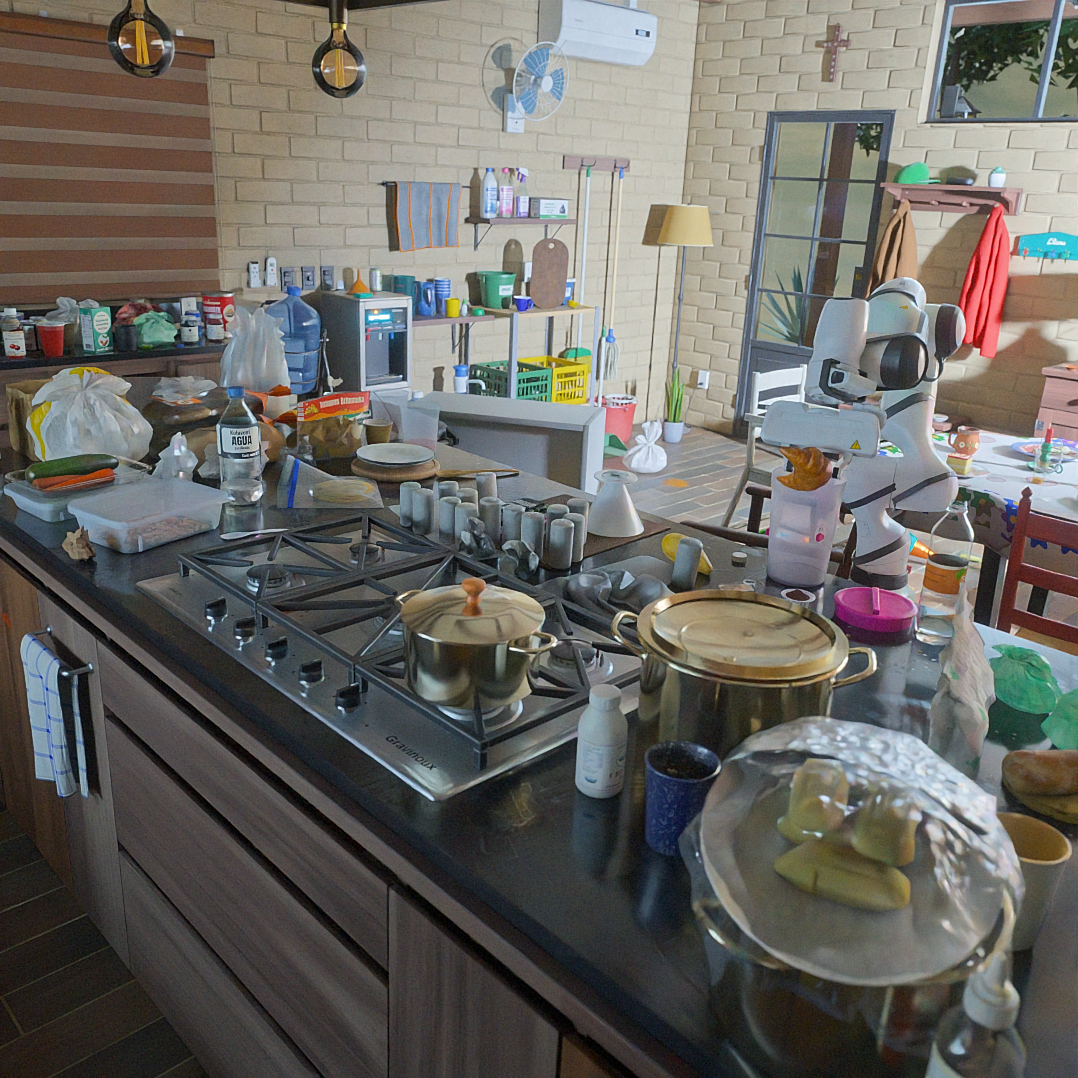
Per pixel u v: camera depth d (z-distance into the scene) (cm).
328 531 220.3
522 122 586.7
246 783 150.2
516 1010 110.3
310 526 208.5
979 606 352.5
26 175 418.0
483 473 233.0
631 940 106.3
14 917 236.0
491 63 566.6
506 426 404.5
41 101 414.7
